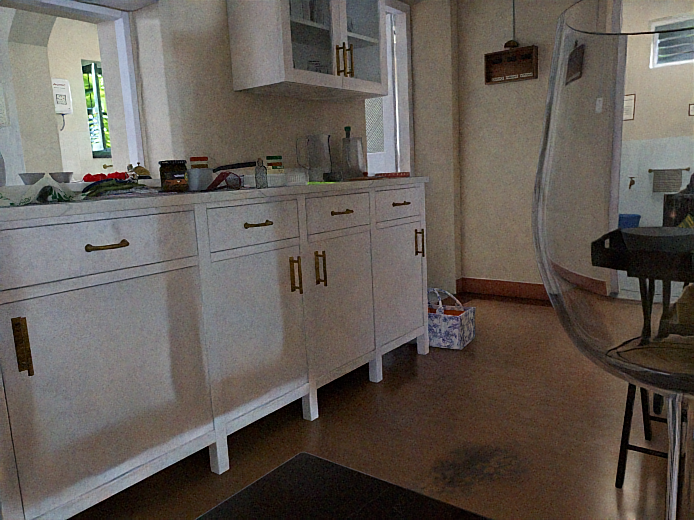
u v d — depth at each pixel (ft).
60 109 18.082
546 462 5.745
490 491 5.285
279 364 6.464
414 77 13.280
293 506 0.785
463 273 13.674
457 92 12.980
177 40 6.910
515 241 12.740
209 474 5.840
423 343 9.199
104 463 4.793
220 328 5.729
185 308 5.368
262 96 8.100
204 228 5.476
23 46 14.153
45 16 13.878
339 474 0.862
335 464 0.892
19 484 4.250
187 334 5.405
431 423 6.748
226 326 5.792
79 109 19.193
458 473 5.619
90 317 4.616
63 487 4.520
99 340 4.691
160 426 5.222
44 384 4.351
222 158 7.582
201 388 5.580
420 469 5.732
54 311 4.379
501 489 5.309
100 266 4.649
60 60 18.591
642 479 5.357
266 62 7.206
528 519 4.843
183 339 5.371
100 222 4.627
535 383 7.807
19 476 4.243
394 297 8.381
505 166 12.604
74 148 19.135
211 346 5.633
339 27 7.866
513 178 12.536
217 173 7.451
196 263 5.424
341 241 7.262
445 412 7.030
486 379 8.041
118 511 5.264
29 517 4.320
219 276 5.678
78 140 19.228
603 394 7.330
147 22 6.956
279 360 6.460
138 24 7.074
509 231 12.789
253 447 6.373
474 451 6.035
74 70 18.979
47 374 4.365
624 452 5.308
